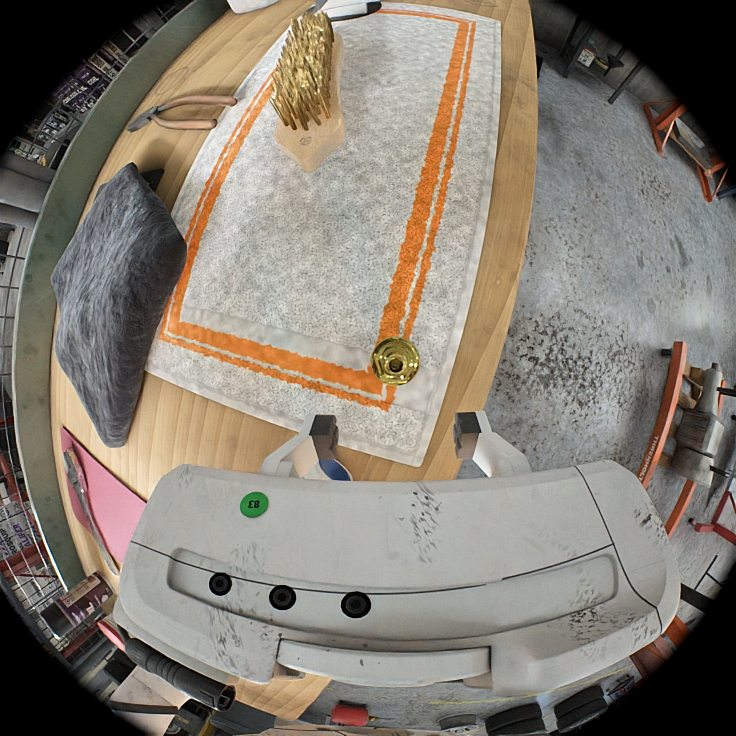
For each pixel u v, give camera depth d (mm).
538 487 79
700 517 883
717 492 843
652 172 799
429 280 202
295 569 67
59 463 298
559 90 837
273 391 223
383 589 62
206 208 219
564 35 581
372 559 68
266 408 225
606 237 929
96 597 263
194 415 240
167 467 251
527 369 1043
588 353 998
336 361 215
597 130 840
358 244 206
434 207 196
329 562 68
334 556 70
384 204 201
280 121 184
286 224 212
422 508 81
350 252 207
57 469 302
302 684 271
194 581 62
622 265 929
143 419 250
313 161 192
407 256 203
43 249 206
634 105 712
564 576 53
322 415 139
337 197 205
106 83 259
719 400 711
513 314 1034
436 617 53
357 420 217
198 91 214
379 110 192
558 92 842
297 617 56
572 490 74
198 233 222
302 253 212
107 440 226
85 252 213
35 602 196
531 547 62
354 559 69
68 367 206
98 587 284
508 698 1203
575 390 1019
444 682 1240
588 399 1012
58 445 293
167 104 209
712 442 590
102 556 305
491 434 115
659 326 916
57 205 197
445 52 172
